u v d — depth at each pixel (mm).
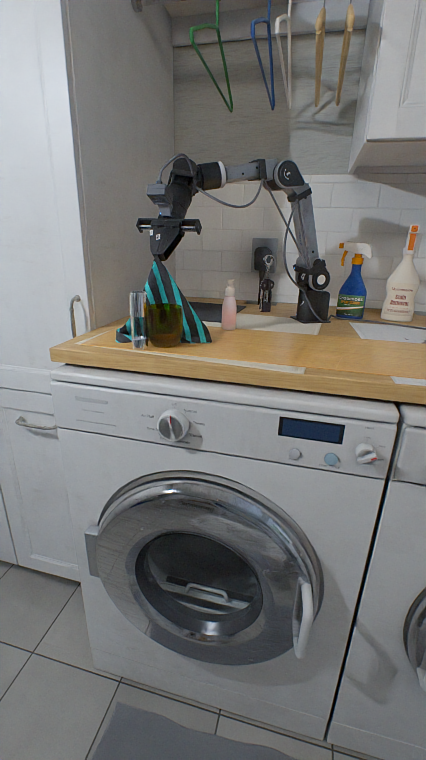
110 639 1047
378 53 745
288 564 723
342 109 1161
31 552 1324
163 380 735
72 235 864
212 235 1386
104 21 843
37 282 941
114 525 809
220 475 754
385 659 812
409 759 908
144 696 1072
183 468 772
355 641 816
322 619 818
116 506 804
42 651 1182
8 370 1054
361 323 1080
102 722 1011
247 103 1220
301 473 705
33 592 1378
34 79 774
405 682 820
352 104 1150
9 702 1047
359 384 644
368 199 1220
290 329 989
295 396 675
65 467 858
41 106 790
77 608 1323
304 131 1207
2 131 830
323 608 806
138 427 759
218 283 1442
